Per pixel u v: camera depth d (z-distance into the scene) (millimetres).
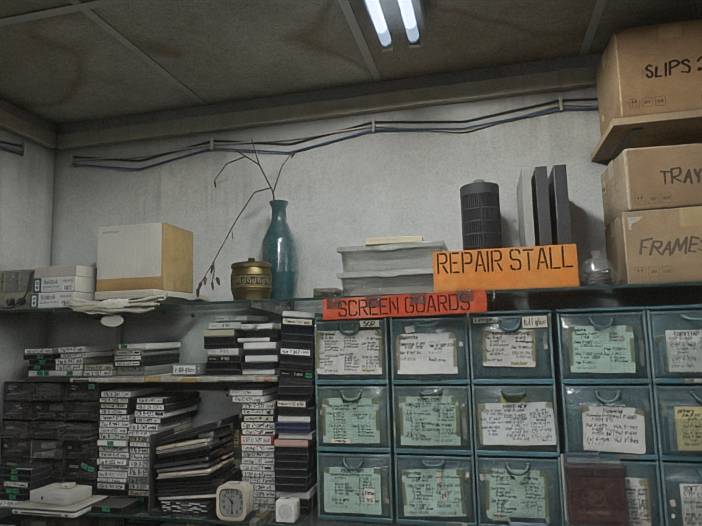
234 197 1822
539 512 1268
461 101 1665
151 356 1647
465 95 1644
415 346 1374
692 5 1369
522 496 1282
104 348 1741
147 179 1910
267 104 1831
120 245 1650
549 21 1425
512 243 1593
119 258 1646
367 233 1700
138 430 1584
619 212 1348
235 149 1825
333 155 1755
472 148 1652
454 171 1657
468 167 1648
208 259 1820
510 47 1551
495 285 1305
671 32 1293
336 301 1385
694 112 1253
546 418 1288
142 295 1556
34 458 1681
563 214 1325
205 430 1493
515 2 1338
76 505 1484
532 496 1276
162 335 1829
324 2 1319
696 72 1271
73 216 1966
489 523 1296
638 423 1240
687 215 1242
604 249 1532
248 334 1543
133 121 1950
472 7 1355
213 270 1621
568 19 1418
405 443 1356
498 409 1316
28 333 1855
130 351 1628
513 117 1619
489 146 1640
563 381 1288
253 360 1528
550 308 1549
